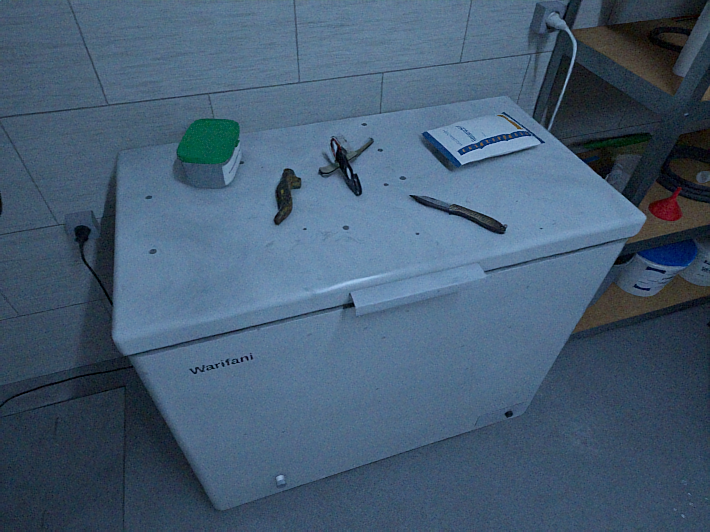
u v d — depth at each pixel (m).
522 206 0.927
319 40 1.112
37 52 0.958
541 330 1.120
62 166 1.132
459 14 1.174
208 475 1.108
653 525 1.321
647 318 1.728
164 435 1.468
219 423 0.960
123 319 0.717
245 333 0.786
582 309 1.109
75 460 1.412
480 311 0.972
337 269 0.799
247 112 1.180
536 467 1.423
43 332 1.473
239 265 0.800
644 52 1.183
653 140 1.085
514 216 0.905
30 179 1.131
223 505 1.258
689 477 1.414
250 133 1.094
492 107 1.204
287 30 1.075
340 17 1.091
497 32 1.240
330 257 0.818
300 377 0.934
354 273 0.793
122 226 0.863
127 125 1.112
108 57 1.002
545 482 1.394
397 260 0.816
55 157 1.113
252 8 1.022
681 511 1.348
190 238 0.844
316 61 1.144
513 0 1.193
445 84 1.300
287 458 1.178
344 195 0.940
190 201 0.917
